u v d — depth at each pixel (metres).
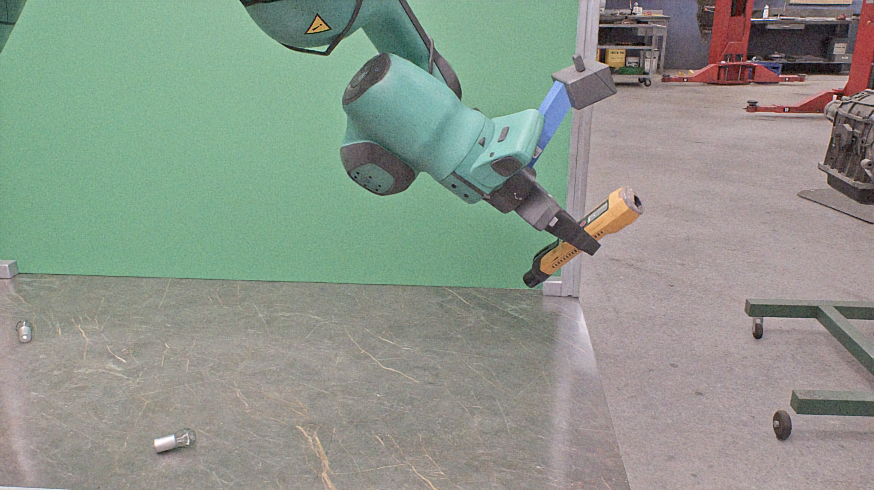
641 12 12.490
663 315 3.343
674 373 2.846
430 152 0.770
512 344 1.113
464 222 1.281
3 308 1.225
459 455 0.851
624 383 2.773
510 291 1.304
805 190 5.340
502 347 1.104
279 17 0.647
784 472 2.273
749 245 4.245
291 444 0.870
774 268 3.904
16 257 1.362
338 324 1.175
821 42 12.658
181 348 1.095
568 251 0.866
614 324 3.252
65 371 1.029
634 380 2.795
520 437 0.886
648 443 2.412
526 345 1.111
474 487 0.798
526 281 0.914
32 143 1.286
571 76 0.783
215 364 1.050
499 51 1.182
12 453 0.850
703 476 2.252
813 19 12.121
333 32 0.674
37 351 1.084
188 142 1.266
